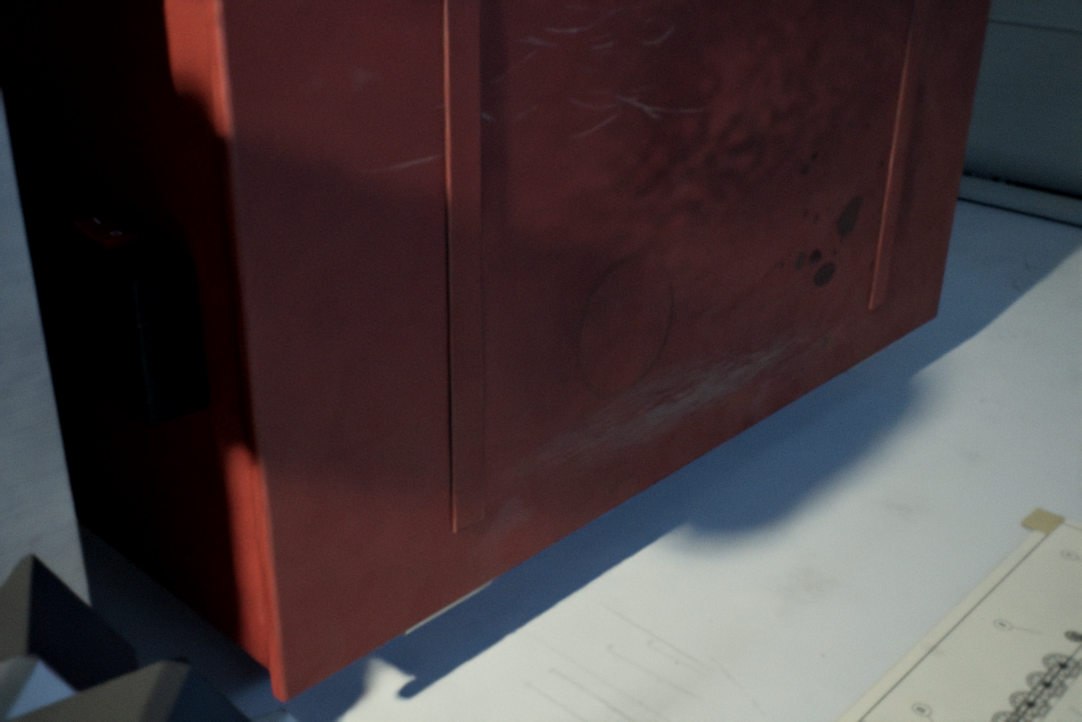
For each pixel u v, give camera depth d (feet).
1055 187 5.456
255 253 1.725
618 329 2.450
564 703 2.372
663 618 2.625
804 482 3.167
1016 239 5.005
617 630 2.585
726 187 2.586
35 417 1.671
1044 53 5.282
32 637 0.450
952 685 2.429
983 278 4.578
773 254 2.823
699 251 2.584
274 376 1.820
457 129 1.934
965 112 3.375
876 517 3.015
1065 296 4.420
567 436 2.432
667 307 2.558
